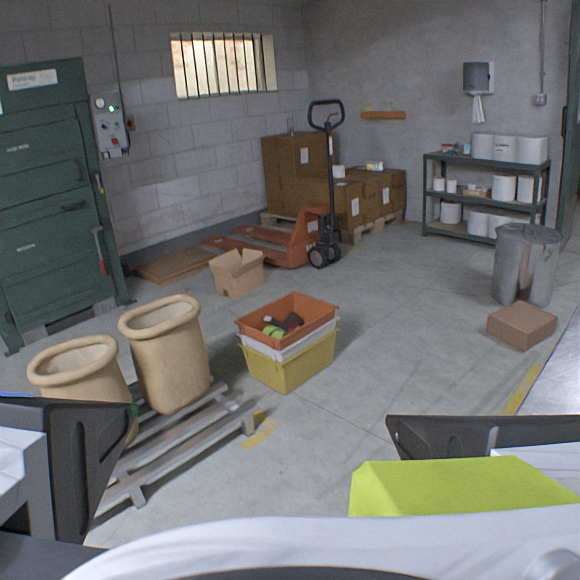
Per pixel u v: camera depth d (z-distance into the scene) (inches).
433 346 88.44
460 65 132.40
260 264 122.69
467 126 139.59
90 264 109.45
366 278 122.90
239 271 115.12
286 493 58.26
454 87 137.20
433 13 130.91
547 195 127.62
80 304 110.05
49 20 104.48
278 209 175.59
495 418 3.03
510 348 84.33
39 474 2.33
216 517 55.15
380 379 80.33
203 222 162.48
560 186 125.38
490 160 124.25
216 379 85.04
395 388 77.40
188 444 61.70
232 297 119.16
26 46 102.47
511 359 80.88
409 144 158.64
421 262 130.24
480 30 122.52
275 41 162.45
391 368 83.11
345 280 122.89
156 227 149.03
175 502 57.82
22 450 2.15
